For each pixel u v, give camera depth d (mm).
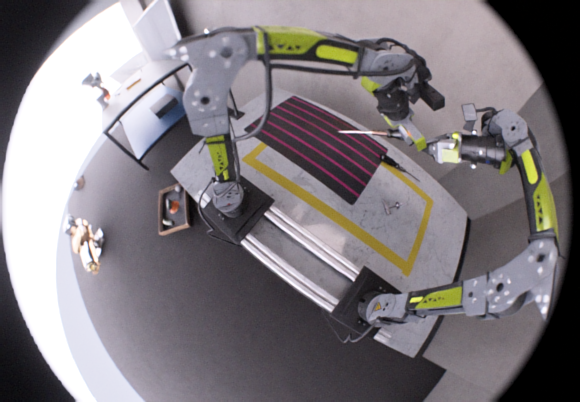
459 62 224
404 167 619
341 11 354
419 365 751
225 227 497
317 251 473
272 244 523
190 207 1368
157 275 1144
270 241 527
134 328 914
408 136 252
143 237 1268
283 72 960
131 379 604
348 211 555
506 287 53
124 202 1418
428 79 159
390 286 418
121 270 1131
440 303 150
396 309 252
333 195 577
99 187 1543
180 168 640
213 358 902
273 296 1112
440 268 459
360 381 788
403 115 240
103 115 932
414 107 560
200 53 97
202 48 93
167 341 918
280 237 531
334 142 657
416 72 146
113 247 1218
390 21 285
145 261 1184
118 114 835
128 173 1572
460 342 528
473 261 929
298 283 443
